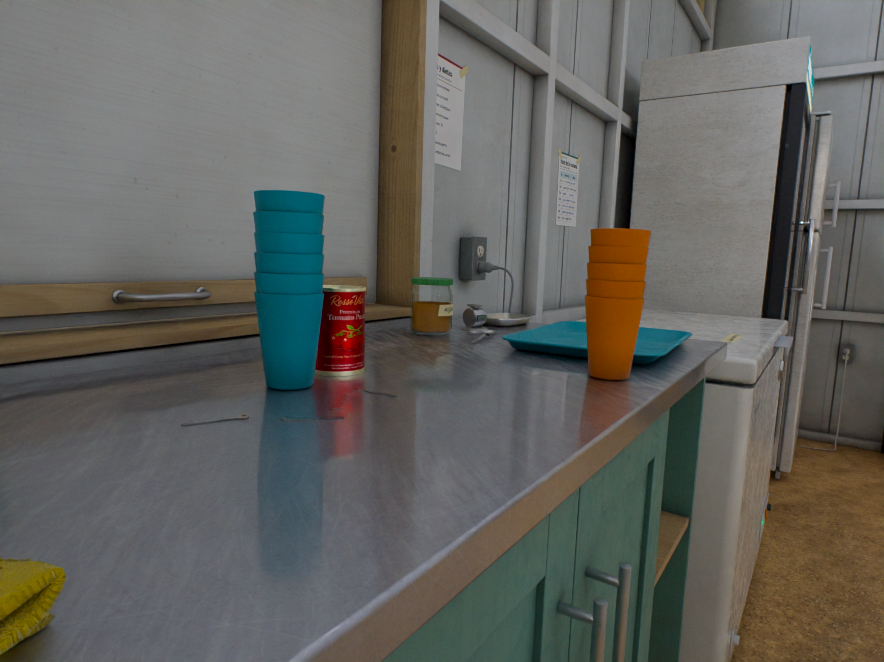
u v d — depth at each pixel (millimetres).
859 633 1690
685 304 2393
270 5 1009
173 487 387
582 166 2182
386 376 752
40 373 686
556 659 540
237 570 290
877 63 3210
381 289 1322
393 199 1279
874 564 2086
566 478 463
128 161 836
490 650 435
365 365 819
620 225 2641
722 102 2249
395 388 688
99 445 462
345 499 377
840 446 3441
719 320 2026
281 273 630
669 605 1280
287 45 1048
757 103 2184
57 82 751
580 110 2111
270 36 1016
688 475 1231
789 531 2322
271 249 628
